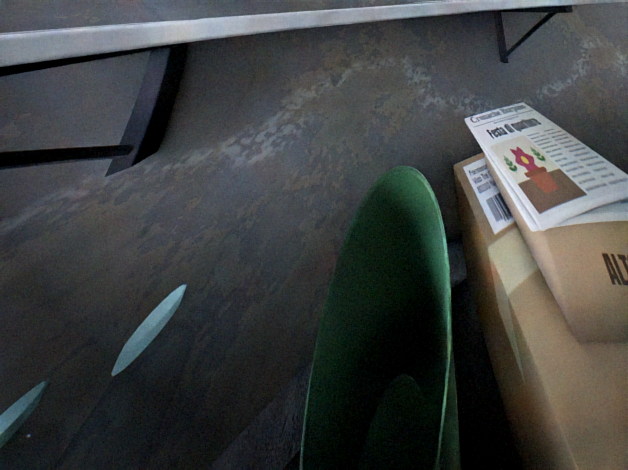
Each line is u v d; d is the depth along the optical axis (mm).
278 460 408
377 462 388
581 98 712
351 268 379
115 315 404
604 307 332
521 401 352
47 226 395
